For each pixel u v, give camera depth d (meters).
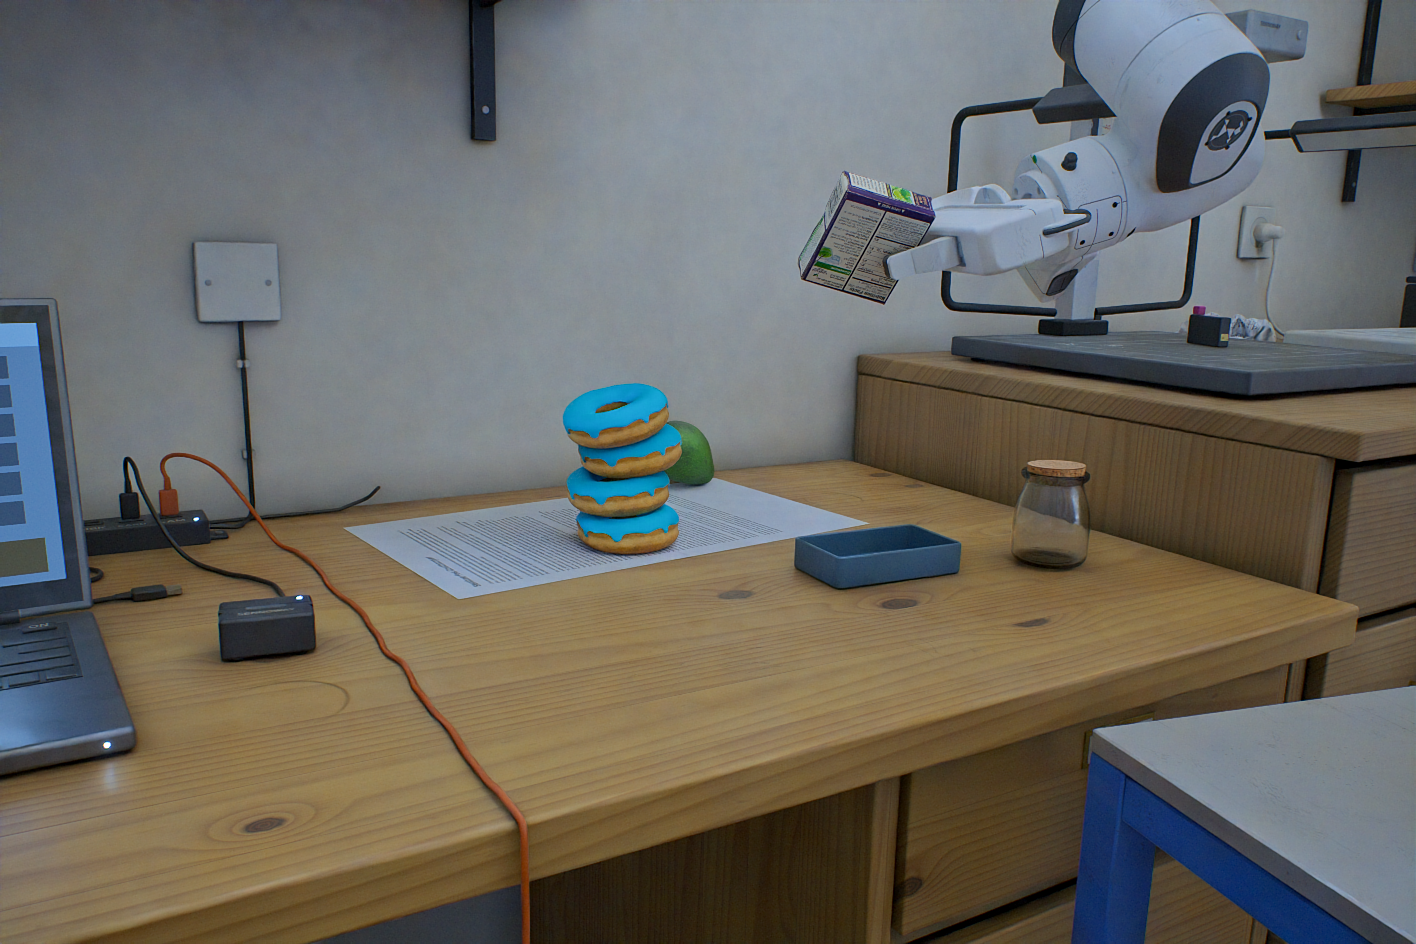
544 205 1.215
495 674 0.723
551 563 0.973
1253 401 1.086
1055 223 0.769
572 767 0.598
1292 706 0.770
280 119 1.064
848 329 1.461
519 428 1.251
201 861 0.500
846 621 0.842
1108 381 1.226
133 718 0.645
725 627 0.823
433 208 1.155
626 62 1.232
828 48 1.363
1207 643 0.814
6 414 0.763
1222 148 0.793
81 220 0.996
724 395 1.382
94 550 0.964
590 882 1.165
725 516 1.156
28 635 0.722
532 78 1.182
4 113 0.952
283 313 1.099
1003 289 1.589
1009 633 0.824
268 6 1.040
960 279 1.544
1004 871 0.797
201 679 0.703
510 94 1.173
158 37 0.999
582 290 1.258
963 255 0.805
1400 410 1.046
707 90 1.290
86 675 0.665
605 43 1.216
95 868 0.492
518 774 0.589
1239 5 1.731
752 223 1.355
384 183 1.125
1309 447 0.949
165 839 0.517
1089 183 0.828
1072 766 0.814
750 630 0.817
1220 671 0.824
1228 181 0.855
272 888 0.484
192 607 0.838
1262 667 0.852
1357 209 1.997
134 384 1.043
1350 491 0.950
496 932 1.361
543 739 0.631
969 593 0.918
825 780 0.640
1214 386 1.105
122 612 0.823
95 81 0.981
